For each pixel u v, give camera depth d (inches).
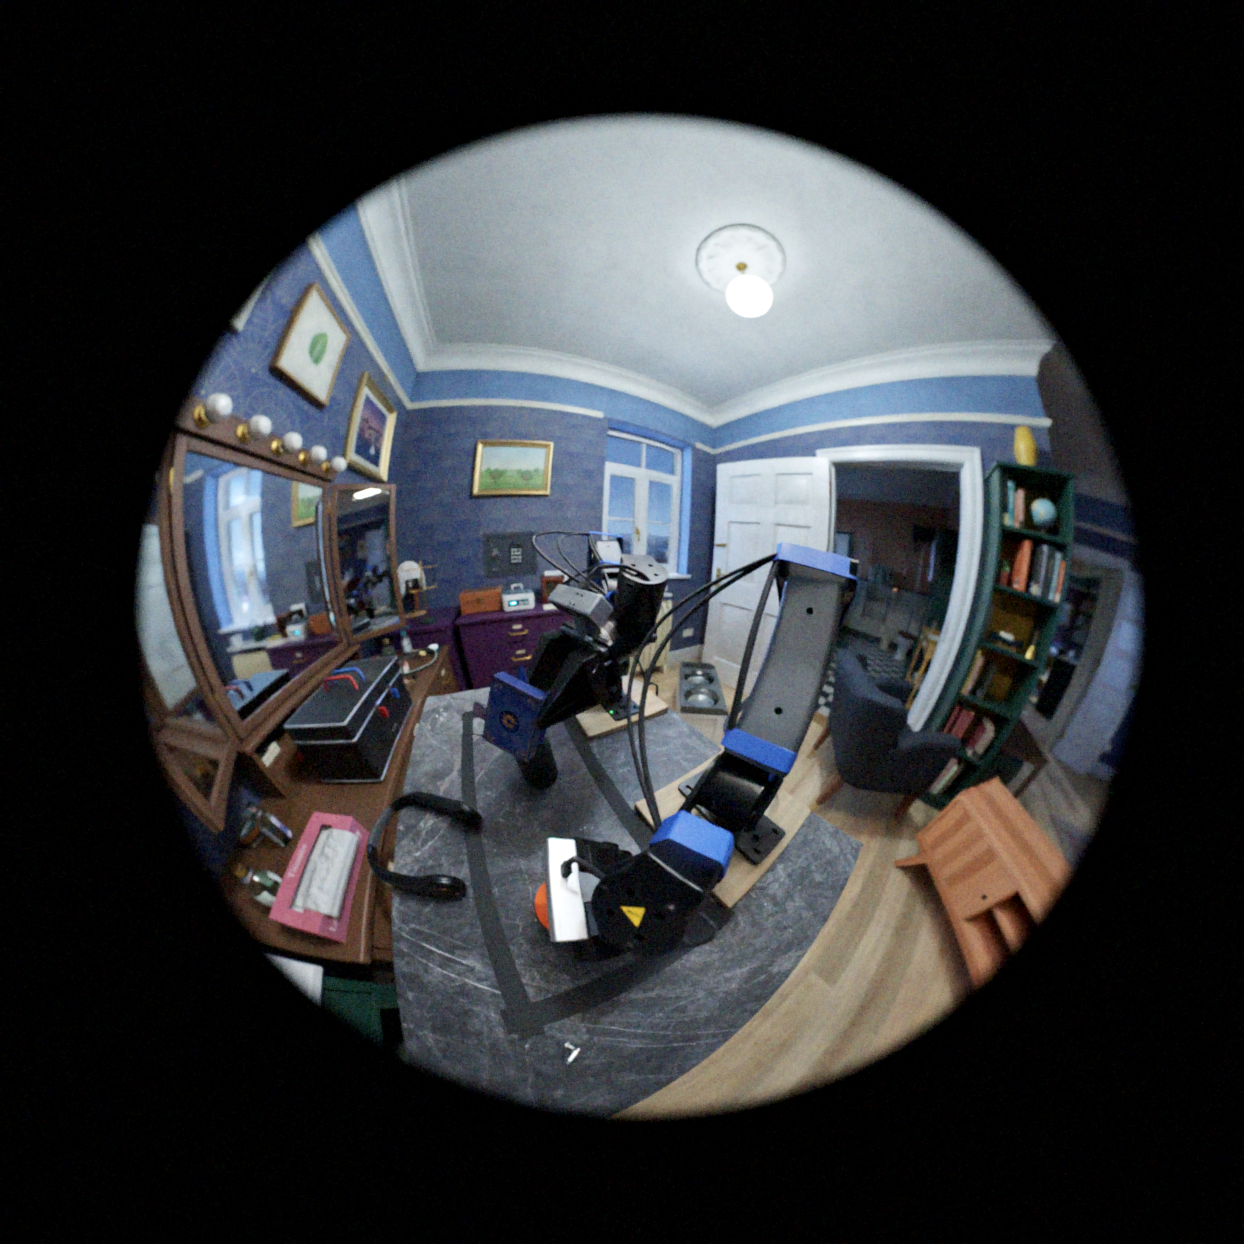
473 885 5.22
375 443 21.40
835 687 38.56
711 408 70.04
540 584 65.61
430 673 28.62
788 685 6.40
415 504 40.16
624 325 30.99
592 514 67.52
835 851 6.74
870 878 12.63
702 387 57.34
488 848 7.64
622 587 10.89
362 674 13.06
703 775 6.45
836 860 6.16
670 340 36.17
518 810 10.77
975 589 18.45
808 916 3.77
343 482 16.26
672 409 68.27
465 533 50.39
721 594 80.17
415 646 35.81
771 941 3.20
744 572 8.30
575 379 48.98
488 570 56.54
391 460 29.80
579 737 18.46
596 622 9.25
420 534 43.38
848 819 26.11
